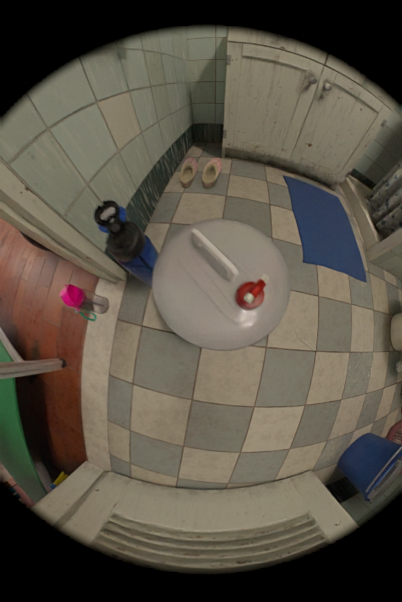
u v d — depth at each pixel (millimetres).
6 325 436
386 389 325
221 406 377
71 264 497
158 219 524
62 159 112
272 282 239
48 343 419
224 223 272
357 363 379
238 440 345
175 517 136
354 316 422
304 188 570
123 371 403
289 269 467
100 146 171
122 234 201
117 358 412
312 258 471
